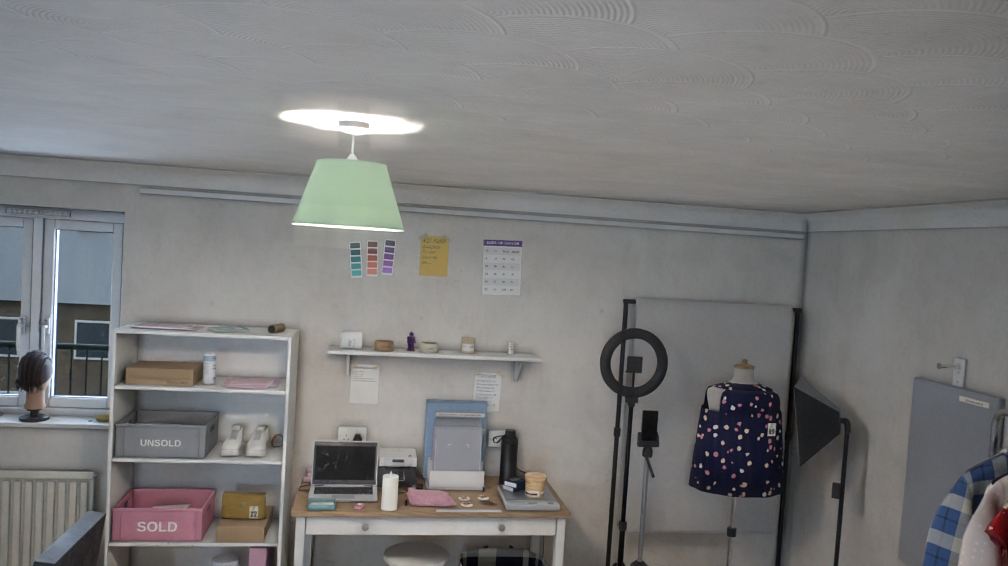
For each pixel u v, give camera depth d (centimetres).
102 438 394.1
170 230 393.6
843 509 400.5
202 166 378.3
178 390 362.9
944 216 337.2
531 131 205.8
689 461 427.8
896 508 360.6
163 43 133.9
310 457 410.9
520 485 389.2
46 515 382.8
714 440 380.0
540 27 110.6
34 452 389.4
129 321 393.0
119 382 365.5
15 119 246.1
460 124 201.5
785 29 104.4
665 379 422.9
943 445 329.2
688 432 426.7
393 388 415.8
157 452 364.6
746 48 114.7
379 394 414.8
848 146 198.0
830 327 420.8
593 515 437.4
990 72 119.4
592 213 426.5
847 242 409.7
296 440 409.3
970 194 290.9
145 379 364.8
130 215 390.2
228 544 370.4
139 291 392.9
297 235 403.6
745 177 281.4
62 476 382.7
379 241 410.3
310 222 198.3
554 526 372.7
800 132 182.1
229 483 403.2
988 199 303.0
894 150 199.7
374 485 390.7
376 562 419.6
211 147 291.9
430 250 414.6
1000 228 309.1
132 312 393.0
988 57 111.5
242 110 200.7
